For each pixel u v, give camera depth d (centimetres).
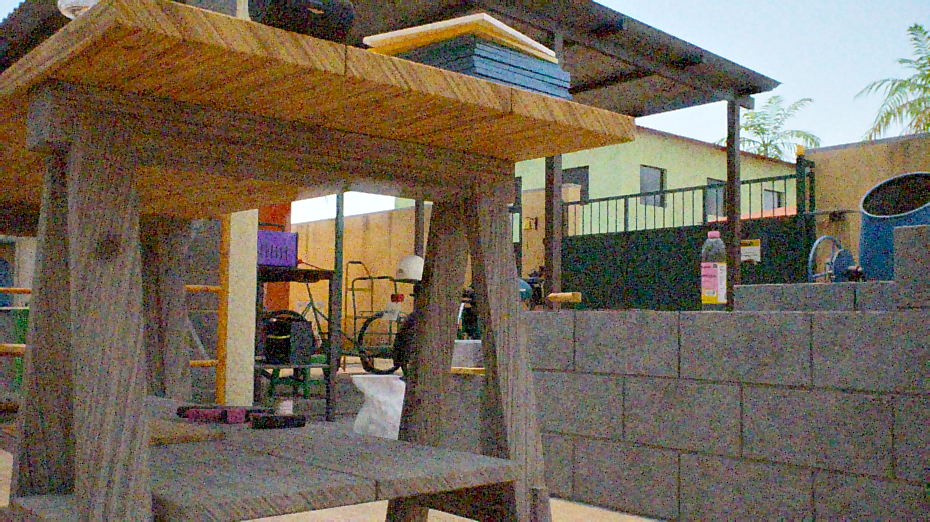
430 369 149.9
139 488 96.0
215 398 424.8
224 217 429.3
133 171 104.5
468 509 142.5
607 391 276.1
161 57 91.8
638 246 984.3
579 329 286.0
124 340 98.9
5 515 110.1
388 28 664.7
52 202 107.4
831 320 223.4
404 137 130.0
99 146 102.6
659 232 964.0
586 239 1041.9
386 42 126.4
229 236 445.7
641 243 981.4
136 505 95.4
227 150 113.8
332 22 95.4
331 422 496.4
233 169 117.7
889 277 439.7
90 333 96.7
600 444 277.1
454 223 147.8
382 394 421.5
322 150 123.0
